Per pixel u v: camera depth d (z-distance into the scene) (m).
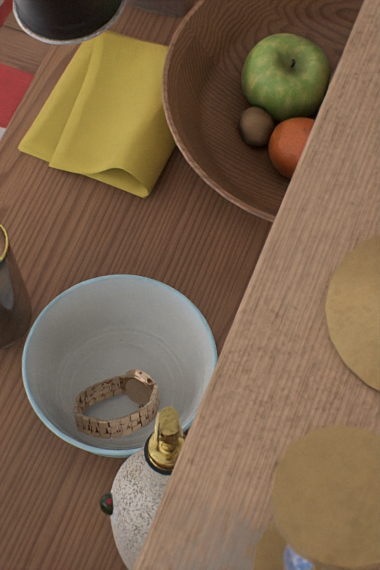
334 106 0.628
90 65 1.163
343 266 0.581
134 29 1.196
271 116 1.110
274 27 1.164
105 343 1.031
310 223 0.598
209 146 1.105
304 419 0.553
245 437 0.549
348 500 0.423
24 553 0.967
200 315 0.977
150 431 0.998
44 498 0.987
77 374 1.021
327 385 0.560
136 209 1.107
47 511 0.982
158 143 1.106
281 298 0.579
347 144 0.618
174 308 0.996
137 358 1.030
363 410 0.555
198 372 0.990
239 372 0.562
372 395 0.558
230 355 0.566
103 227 1.098
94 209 1.106
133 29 1.196
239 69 1.149
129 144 1.096
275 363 0.565
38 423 1.015
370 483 0.426
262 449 0.546
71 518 0.980
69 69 1.168
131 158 1.088
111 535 0.974
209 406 0.555
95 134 1.133
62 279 1.075
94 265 1.081
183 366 1.014
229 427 0.551
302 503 0.422
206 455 0.545
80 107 1.148
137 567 0.522
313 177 0.609
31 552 0.967
